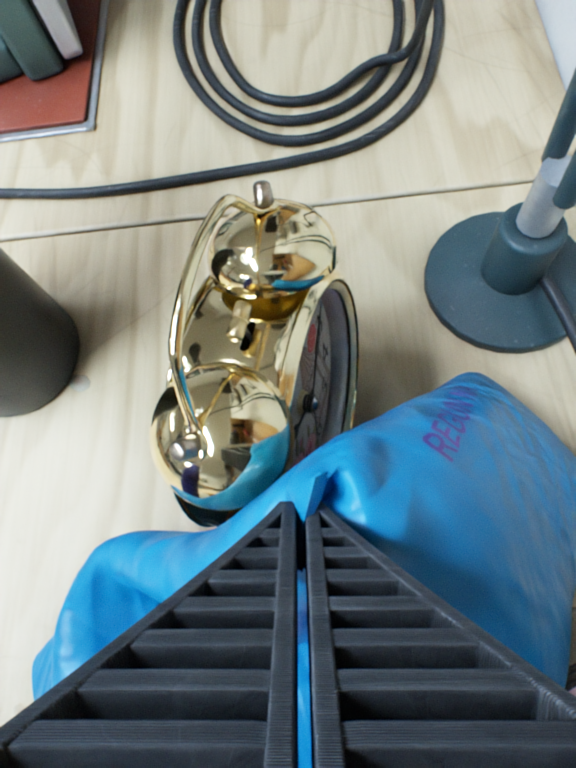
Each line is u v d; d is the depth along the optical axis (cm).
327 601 8.4
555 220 23.4
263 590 9.1
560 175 21.6
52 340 27.8
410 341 28.9
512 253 25.0
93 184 35.6
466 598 12.6
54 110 37.6
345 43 37.8
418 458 13.7
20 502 28.0
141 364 30.2
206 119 36.6
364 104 35.5
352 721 6.0
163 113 37.3
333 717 6.1
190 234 33.2
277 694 6.4
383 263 30.8
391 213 32.1
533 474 17.9
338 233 32.0
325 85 36.5
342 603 8.3
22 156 37.3
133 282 32.3
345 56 37.4
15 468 28.7
